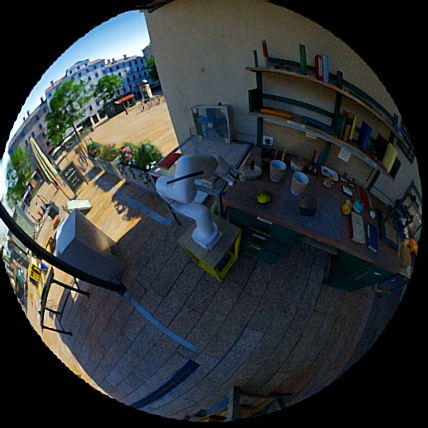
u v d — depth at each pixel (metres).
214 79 0.806
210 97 0.973
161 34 0.432
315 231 0.583
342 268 0.770
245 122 1.030
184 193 0.449
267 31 0.252
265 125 0.914
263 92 0.733
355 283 0.609
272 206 0.716
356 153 0.435
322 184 0.753
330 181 0.697
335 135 0.505
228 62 0.627
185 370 0.673
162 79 0.947
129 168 1.885
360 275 0.514
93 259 1.047
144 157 1.600
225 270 1.217
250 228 0.907
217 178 0.888
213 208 1.380
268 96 0.710
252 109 0.706
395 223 0.254
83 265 0.965
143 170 1.810
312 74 0.395
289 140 0.893
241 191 0.808
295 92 0.595
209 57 0.631
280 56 0.411
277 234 0.791
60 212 1.536
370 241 0.406
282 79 0.567
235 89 0.817
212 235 0.776
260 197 0.692
